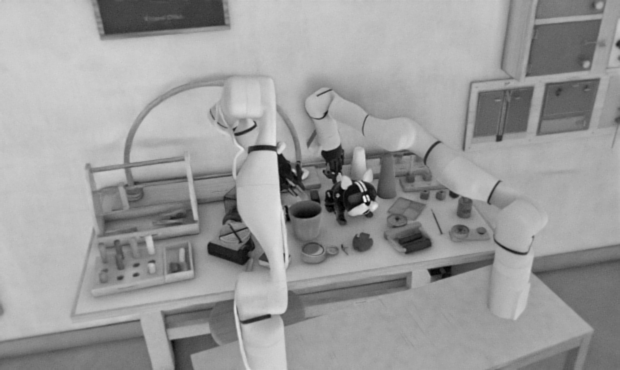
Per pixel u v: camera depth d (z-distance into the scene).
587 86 2.255
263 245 1.175
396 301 1.555
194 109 2.015
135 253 1.697
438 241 1.777
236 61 1.957
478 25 2.062
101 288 1.592
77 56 1.847
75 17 1.786
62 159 2.015
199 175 2.152
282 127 2.118
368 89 2.107
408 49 2.057
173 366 2.251
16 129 1.929
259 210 1.159
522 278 1.421
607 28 1.999
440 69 2.122
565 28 1.967
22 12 1.749
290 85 2.039
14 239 2.139
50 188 2.062
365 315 1.513
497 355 1.384
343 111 1.696
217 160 2.135
